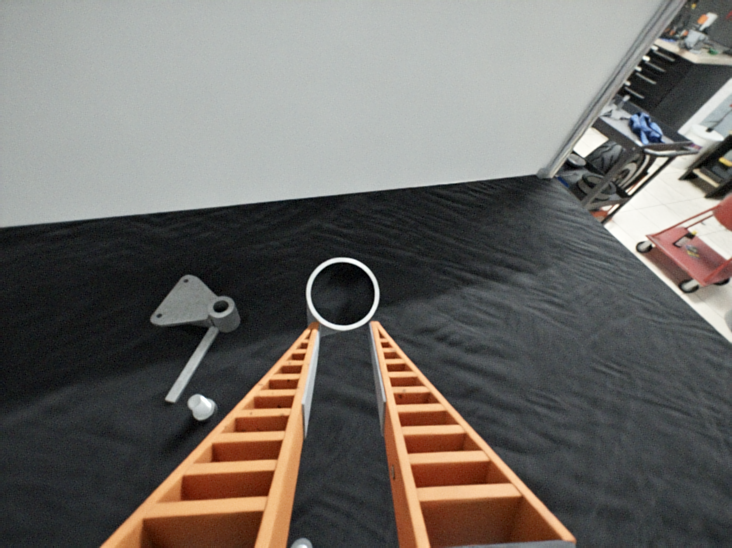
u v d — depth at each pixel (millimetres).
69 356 494
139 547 65
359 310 215
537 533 69
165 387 490
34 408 446
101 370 489
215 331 548
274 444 87
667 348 717
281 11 500
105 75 487
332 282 228
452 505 72
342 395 528
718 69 2964
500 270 779
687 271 2058
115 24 447
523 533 73
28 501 389
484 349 631
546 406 580
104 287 573
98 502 398
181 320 516
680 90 3012
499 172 1026
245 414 96
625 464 540
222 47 509
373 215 824
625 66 828
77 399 461
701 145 3154
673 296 831
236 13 483
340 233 762
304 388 110
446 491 72
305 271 673
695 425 610
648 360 686
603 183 1527
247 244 691
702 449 582
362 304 207
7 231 609
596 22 716
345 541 415
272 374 117
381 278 698
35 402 450
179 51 495
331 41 557
